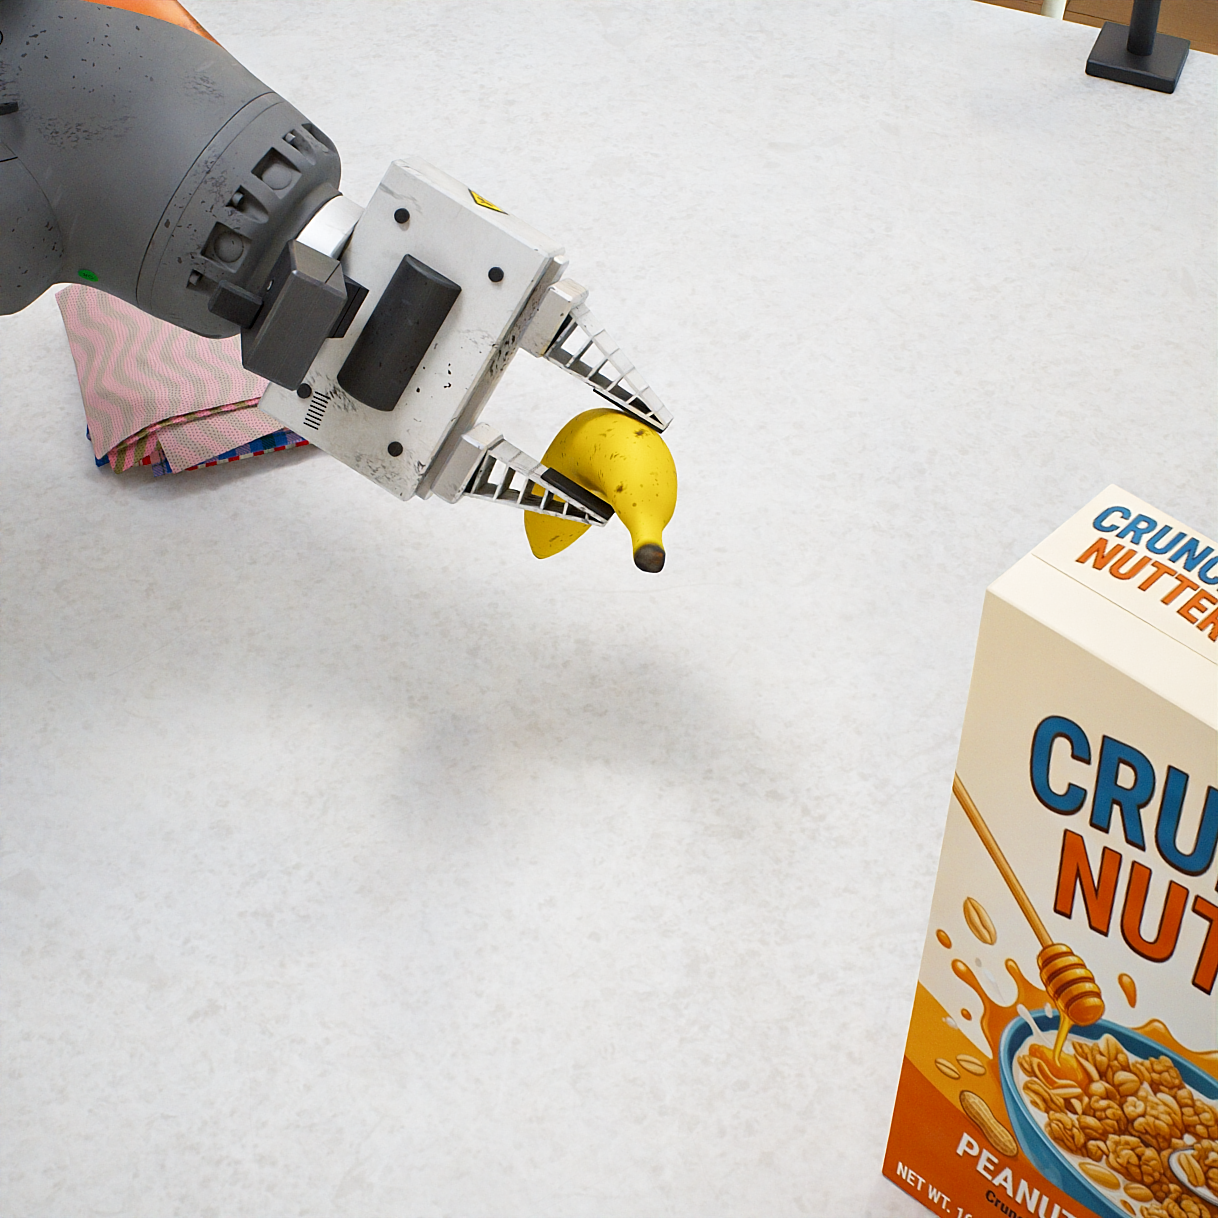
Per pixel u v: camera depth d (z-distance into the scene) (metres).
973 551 1.064
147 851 0.925
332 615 1.029
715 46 1.417
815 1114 0.833
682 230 1.261
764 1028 0.862
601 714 0.985
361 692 0.994
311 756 0.965
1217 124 1.358
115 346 1.134
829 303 1.210
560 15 1.447
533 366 1.167
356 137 1.334
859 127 1.345
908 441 1.124
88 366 1.136
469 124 1.345
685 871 0.920
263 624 1.025
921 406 1.145
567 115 1.353
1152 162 1.323
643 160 1.315
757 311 1.204
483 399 0.871
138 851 0.925
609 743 0.972
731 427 1.131
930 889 0.913
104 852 0.924
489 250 0.844
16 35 0.811
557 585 1.045
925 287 1.222
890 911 0.904
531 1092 0.840
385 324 0.847
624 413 0.865
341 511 1.083
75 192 0.825
